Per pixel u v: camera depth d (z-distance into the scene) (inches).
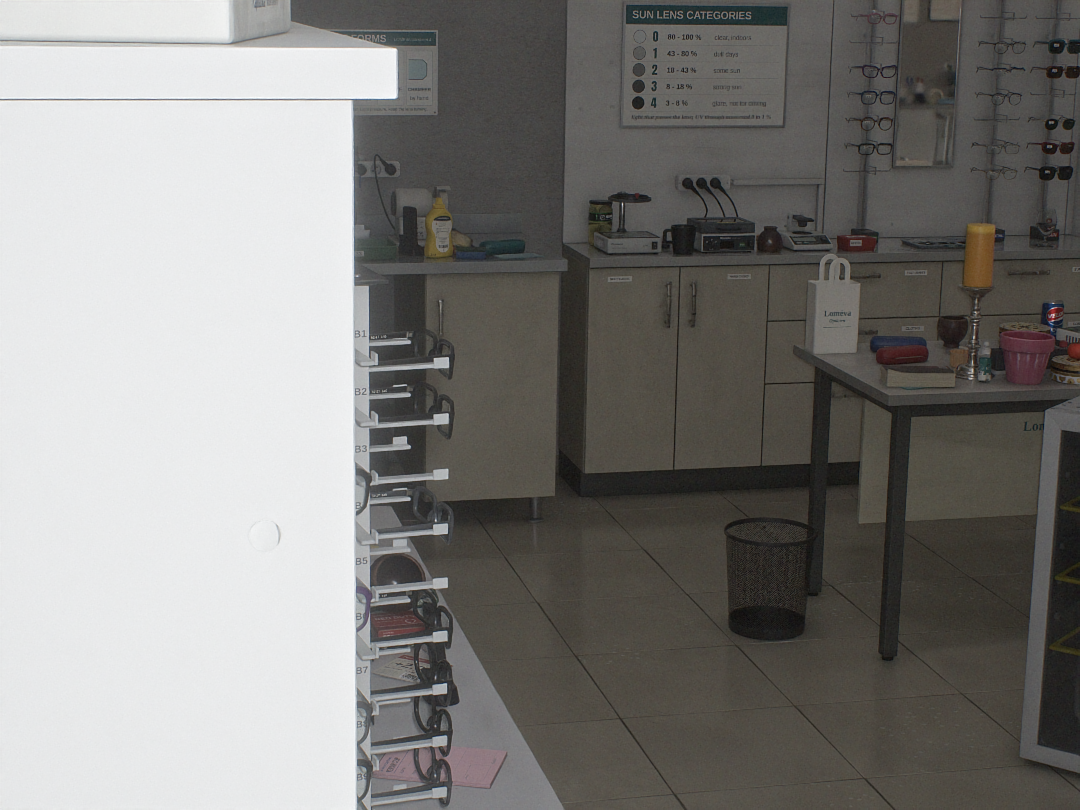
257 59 26.70
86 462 28.02
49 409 27.73
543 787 91.48
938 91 277.86
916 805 168.80
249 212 27.76
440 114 264.21
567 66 265.50
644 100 268.64
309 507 28.91
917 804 169.01
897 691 195.74
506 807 89.23
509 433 248.39
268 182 27.72
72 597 28.40
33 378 27.58
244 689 29.30
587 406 261.47
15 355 27.46
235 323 28.06
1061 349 207.72
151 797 29.35
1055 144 277.71
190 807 29.52
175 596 28.75
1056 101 282.87
